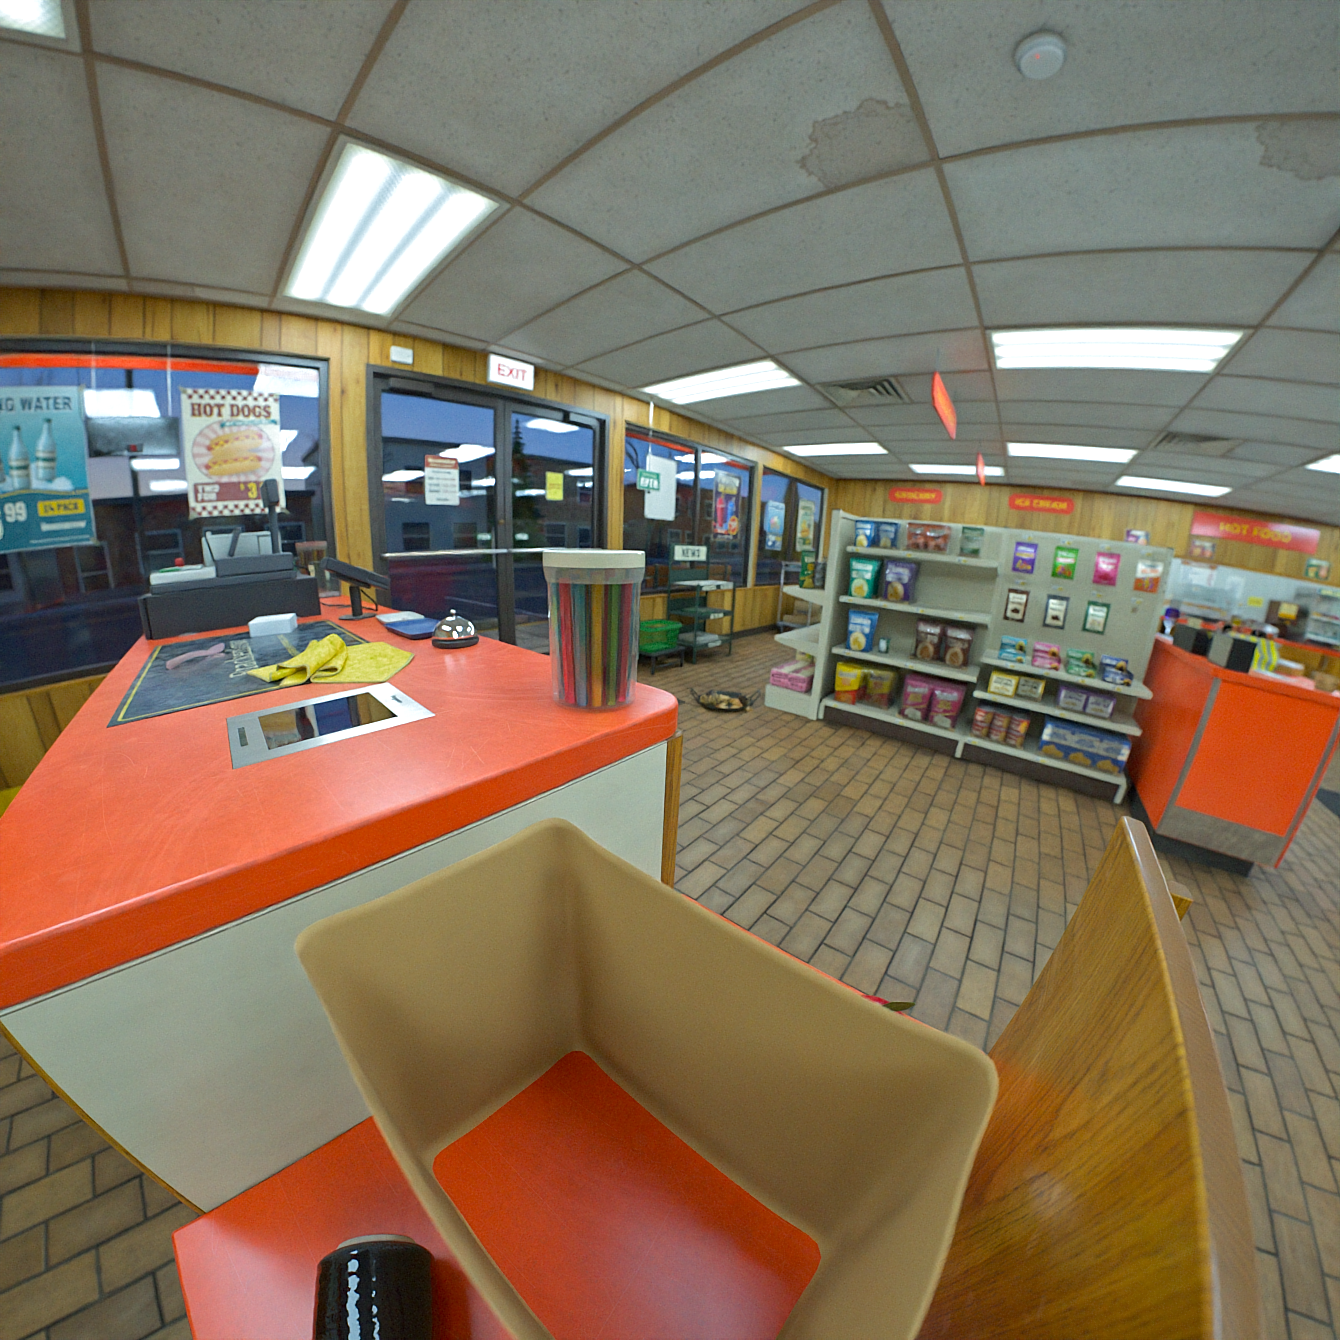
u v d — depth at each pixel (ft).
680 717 9.900
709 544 15.242
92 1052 0.512
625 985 1.034
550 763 1.316
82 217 2.332
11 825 0.666
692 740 8.766
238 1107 0.742
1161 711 5.849
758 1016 0.754
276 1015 0.811
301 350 5.843
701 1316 0.647
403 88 2.233
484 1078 1.048
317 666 1.865
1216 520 12.067
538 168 3.402
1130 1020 0.524
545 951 1.141
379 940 0.762
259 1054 0.782
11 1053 1.781
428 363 7.478
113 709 1.394
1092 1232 0.328
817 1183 0.749
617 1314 0.649
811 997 0.664
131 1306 0.925
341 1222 0.741
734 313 6.595
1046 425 9.403
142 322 4.059
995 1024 3.076
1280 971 2.766
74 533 4.320
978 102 2.114
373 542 7.720
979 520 18.496
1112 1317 0.213
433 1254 0.723
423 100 2.392
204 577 2.905
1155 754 5.712
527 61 2.160
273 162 2.648
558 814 1.386
